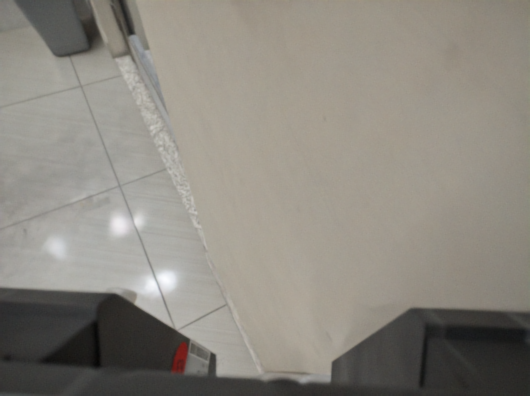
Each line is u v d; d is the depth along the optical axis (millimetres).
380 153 82
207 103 226
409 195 78
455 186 65
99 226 1114
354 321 143
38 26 1346
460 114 58
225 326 993
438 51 57
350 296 136
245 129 173
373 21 67
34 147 1246
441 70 58
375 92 75
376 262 105
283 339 350
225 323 997
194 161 419
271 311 346
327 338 193
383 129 77
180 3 187
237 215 297
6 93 1364
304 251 166
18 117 1309
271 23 104
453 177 65
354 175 96
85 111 1354
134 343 56
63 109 1349
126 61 1513
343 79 83
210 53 174
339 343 176
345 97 85
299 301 218
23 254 1046
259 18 110
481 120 55
